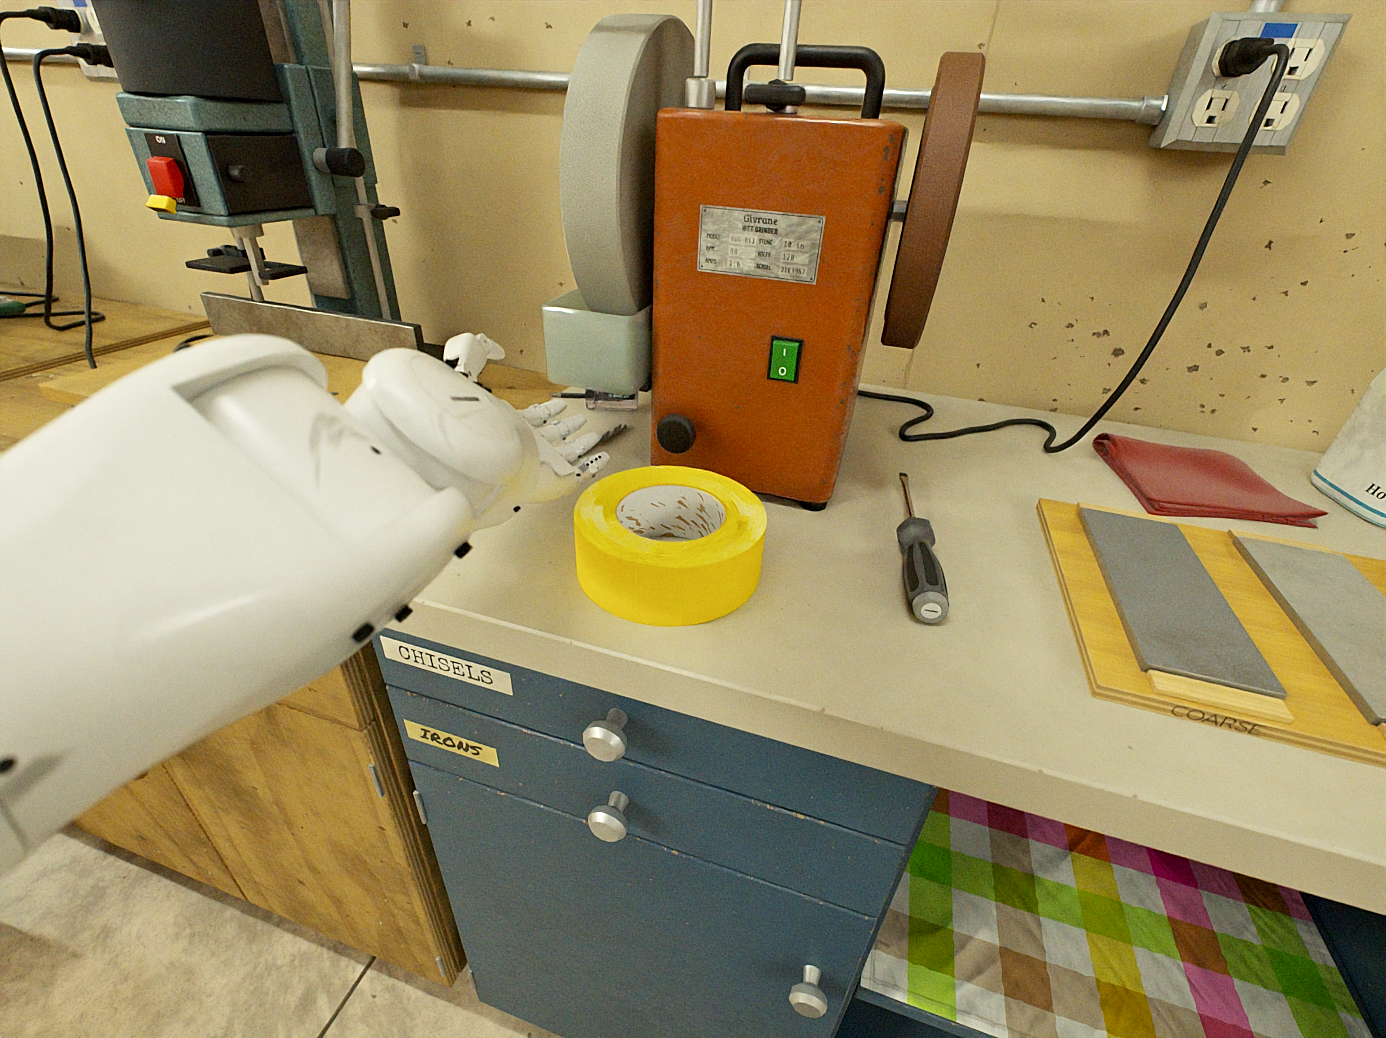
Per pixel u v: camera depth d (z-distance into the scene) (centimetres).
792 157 41.9
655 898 57.9
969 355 80.0
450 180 89.1
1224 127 57.8
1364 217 62.7
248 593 16.5
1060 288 73.5
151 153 63.0
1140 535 50.9
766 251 45.3
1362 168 61.1
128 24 56.6
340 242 80.4
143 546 15.5
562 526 51.0
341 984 95.9
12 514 14.4
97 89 99.0
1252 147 58.2
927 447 68.0
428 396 25.6
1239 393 73.3
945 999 58.7
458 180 88.7
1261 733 36.0
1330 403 71.2
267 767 69.2
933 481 61.3
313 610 17.8
